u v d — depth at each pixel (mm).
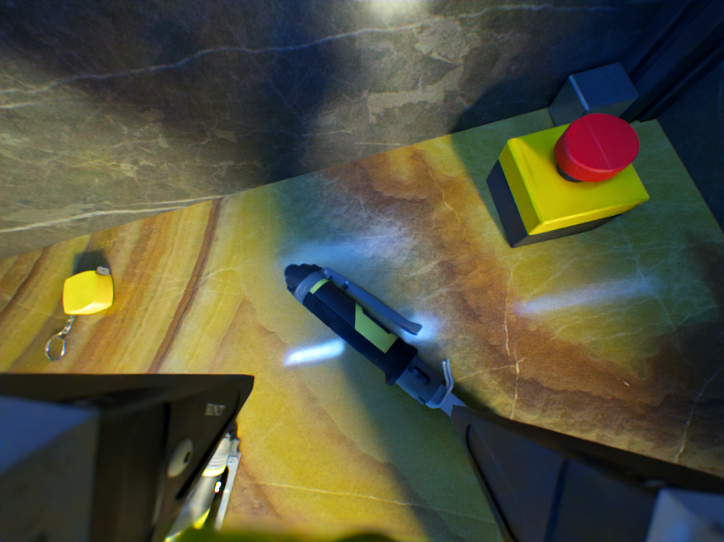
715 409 185
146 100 173
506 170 206
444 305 227
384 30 162
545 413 199
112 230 295
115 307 273
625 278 211
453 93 216
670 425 186
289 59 167
